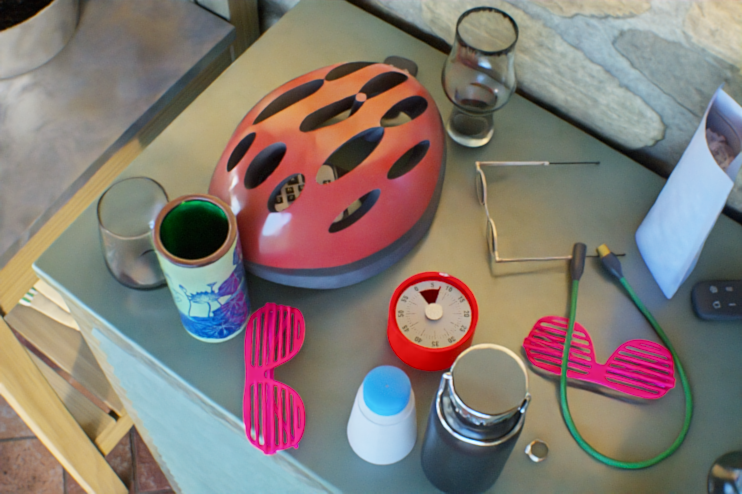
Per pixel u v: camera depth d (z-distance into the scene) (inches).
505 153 39.70
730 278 37.09
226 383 34.24
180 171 38.71
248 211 33.07
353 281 36.23
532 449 33.38
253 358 34.76
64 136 42.80
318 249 33.93
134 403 46.08
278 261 33.95
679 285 36.68
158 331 35.15
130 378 40.91
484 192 37.48
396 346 34.48
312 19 43.08
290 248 33.57
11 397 47.69
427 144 35.61
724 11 31.96
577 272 36.17
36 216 40.63
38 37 42.76
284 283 35.51
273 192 32.96
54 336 63.34
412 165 35.10
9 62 43.23
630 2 34.56
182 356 34.69
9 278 42.45
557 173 39.29
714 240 37.96
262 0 49.50
